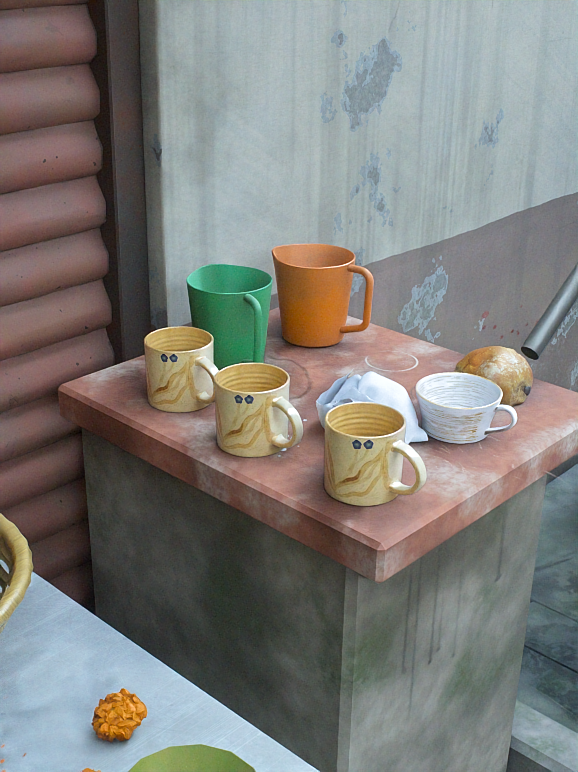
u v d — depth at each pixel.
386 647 1.267
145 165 1.472
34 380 1.469
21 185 1.366
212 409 1.357
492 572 1.417
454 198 1.983
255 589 1.295
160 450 1.295
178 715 0.946
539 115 2.115
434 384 1.334
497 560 1.417
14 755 0.897
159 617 1.470
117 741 0.915
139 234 1.499
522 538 1.454
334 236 1.761
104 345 1.553
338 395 1.312
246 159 1.561
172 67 1.409
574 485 2.638
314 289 1.498
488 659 1.492
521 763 1.659
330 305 1.516
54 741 0.913
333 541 1.122
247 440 1.232
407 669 1.323
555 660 2.025
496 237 2.132
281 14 1.524
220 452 1.253
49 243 1.439
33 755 0.897
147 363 1.342
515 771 1.673
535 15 2.000
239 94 1.512
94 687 0.978
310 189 1.683
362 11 1.647
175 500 1.358
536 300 2.332
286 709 1.325
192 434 1.294
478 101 1.947
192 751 0.853
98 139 1.434
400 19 1.718
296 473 1.209
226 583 1.334
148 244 1.519
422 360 1.510
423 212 1.924
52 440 1.526
